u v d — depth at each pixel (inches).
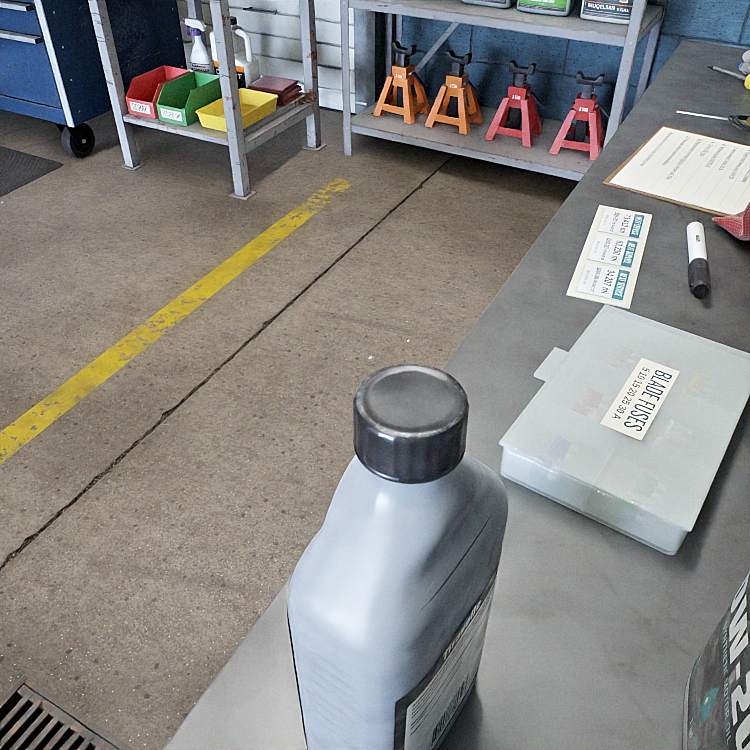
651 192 33.58
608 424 20.00
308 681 11.47
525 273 28.55
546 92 116.05
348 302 87.40
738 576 17.86
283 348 80.58
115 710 49.67
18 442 69.49
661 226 31.44
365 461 9.46
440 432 8.90
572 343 25.10
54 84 107.67
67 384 76.01
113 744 47.95
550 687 15.74
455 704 14.07
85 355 79.75
